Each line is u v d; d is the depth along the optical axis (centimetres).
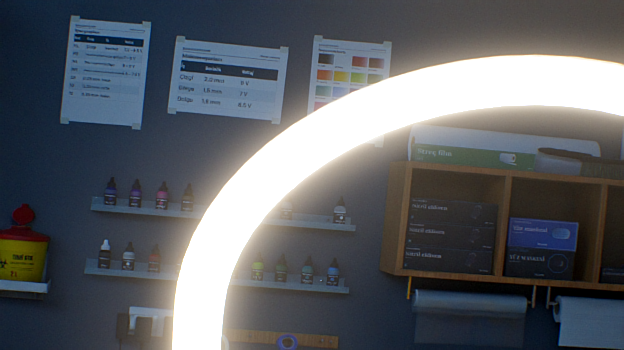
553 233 355.4
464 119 370.2
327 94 364.9
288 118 363.6
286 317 363.5
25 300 354.1
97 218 356.7
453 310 369.8
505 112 371.8
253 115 362.2
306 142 120.8
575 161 361.2
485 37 371.0
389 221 359.8
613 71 116.2
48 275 354.9
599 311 362.8
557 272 355.4
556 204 373.0
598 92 116.2
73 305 355.8
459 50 370.0
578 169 362.4
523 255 353.7
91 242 356.5
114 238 357.3
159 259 352.8
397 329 367.7
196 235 129.5
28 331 354.2
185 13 359.8
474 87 116.4
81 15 356.1
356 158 366.1
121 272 357.5
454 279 369.8
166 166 359.2
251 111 362.1
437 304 358.5
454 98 117.0
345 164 365.7
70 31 355.6
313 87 364.4
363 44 366.3
